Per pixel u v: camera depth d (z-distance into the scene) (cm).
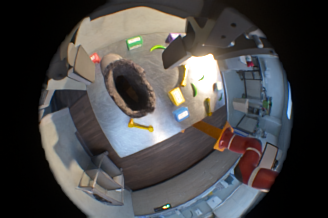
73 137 65.2
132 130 33.0
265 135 134.0
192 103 40.0
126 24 14.1
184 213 86.8
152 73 30.5
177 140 149.6
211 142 193.4
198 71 37.3
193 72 36.5
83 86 42.4
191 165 188.4
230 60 40.6
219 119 183.8
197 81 38.4
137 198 116.0
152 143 37.5
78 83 32.1
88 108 85.0
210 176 130.2
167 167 159.8
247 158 23.7
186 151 165.8
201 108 42.9
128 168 128.8
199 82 38.9
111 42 20.9
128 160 125.4
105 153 98.0
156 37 26.2
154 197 118.1
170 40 27.1
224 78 163.0
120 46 22.4
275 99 90.6
